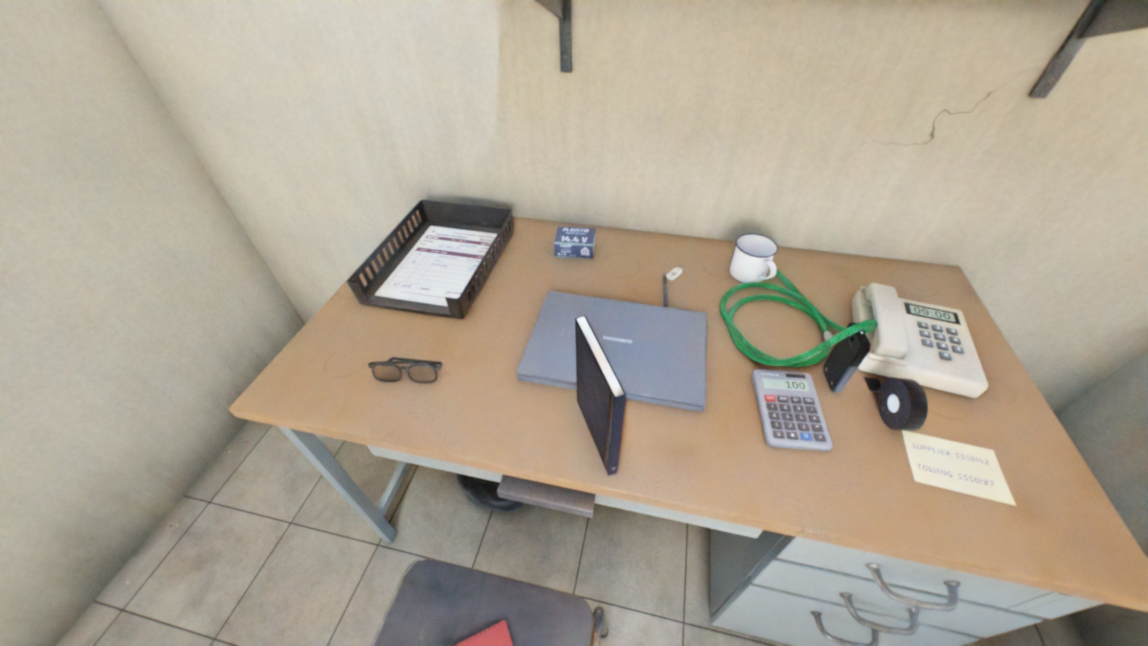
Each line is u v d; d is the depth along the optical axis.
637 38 0.855
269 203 1.384
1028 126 0.816
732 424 0.736
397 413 0.760
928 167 0.901
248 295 1.547
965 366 0.764
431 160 1.147
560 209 1.165
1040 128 0.814
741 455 0.696
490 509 1.305
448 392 0.790
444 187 1.197
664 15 0.820
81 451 1.140
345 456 1.514
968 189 0.913
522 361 0.806
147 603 1.210
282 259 1.562
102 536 1.214
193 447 1.431
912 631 0.743
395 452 0.786
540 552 1.288
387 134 1.122
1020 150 0.845
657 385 0.764
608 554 1.282
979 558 0.587
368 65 1.009
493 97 0.997
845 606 0.835
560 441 0.718
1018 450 0.696
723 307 0.916
